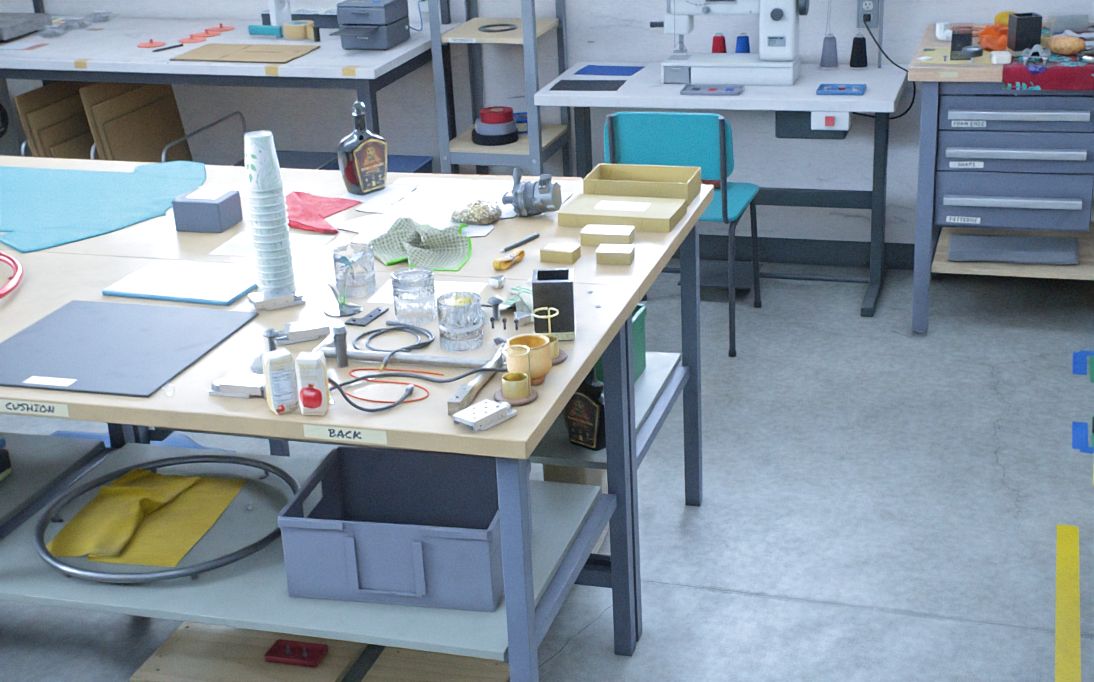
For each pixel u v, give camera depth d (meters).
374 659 3.514
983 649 3.451
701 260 5.967
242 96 6.301
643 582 3.767
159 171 4.196
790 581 3.743
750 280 5.513
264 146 3.136
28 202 3.964
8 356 2.974
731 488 4.201
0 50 5.712
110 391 2.791
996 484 4.162
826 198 5.500
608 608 3.665
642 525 4.031
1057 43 4.805
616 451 3.294
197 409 2.713
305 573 2.938
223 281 3.306
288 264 3.235
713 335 5.240
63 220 3.804
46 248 3.609
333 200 3.870
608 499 3.310
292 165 6.229
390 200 3.851
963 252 5.138
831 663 3.420
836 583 3.727
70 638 3.668
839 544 3.898
